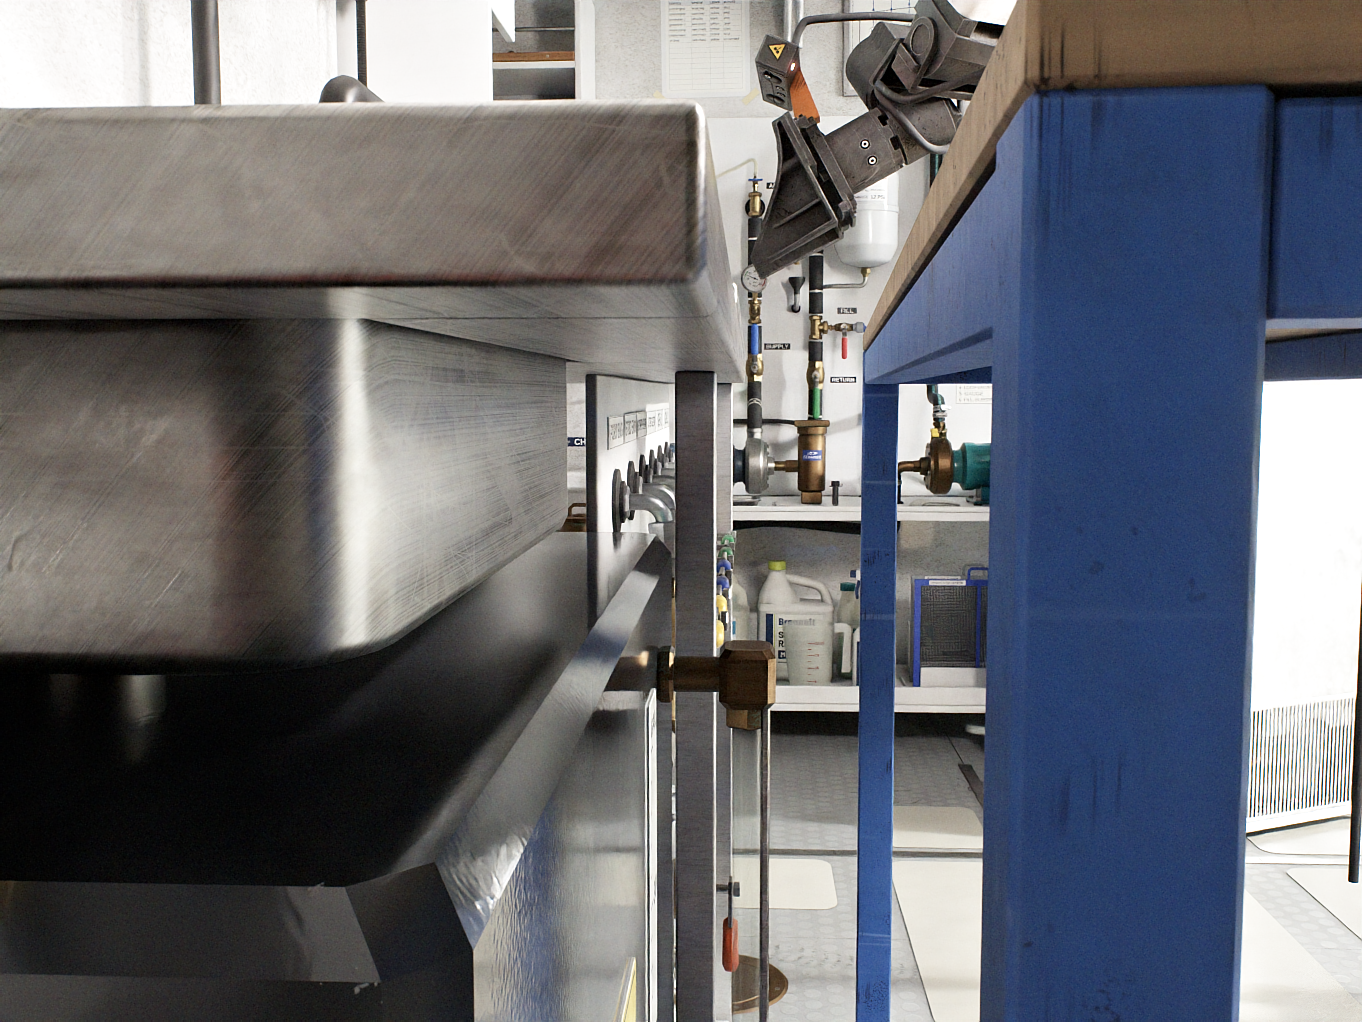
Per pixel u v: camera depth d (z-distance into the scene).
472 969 0.212
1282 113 0.166
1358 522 2.373
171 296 0.186
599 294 0.183
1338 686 2.387
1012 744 0.176
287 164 0.170
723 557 1.191
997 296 0.195
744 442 3.270
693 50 3.204
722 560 1.182
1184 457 0.169
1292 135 0.166
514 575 0.568
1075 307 0.169
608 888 0.415
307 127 0.169
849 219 1.112
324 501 0.255
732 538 1.384
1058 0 0.166
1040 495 0.172
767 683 0.623
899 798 2.585
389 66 1.540
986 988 0.201
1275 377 0.922
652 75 3.216
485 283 0.171
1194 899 0.174
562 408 0.520
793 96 1.094
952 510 2.824
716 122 3.204
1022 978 0.178
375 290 0.176
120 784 0.263
